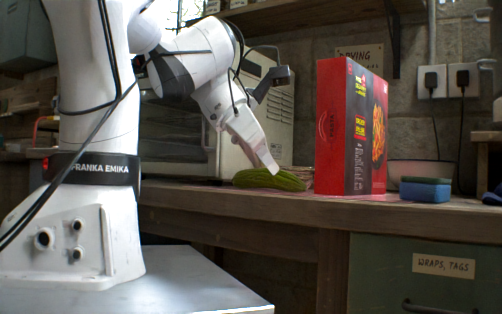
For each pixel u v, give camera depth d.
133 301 0.414
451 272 0.529
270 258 1.424
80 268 0.456
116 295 0.429
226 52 0.743
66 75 0.475
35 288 0.419
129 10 0.497
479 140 0.741
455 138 1.096
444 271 0.534
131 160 0.508
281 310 1.390
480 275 0.507
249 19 1.314
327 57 1.330
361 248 0.605
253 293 0.475
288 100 1.246
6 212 2.092
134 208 0.523
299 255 0.688
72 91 0.473
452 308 0.525
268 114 1.151
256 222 0.740
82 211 0.458
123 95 0.486
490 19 0.836
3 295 0.385
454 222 0.507
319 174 0.712
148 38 0.583
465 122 1.081
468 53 1.080
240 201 0.702
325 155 0.706
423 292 0.549
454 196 0.936
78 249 0.446
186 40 0.707
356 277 0.607
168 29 0.739
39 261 0.442
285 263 1.389
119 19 0.471
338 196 0.662
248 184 0.817
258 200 0.681
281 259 1.399
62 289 0.427
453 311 0.497
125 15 0.484
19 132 2.532
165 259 0.630
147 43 0.592
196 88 0.746
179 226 0.847
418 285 0.554
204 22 0.736
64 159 0.470
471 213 0.496
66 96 0.479
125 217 0.498
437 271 0.540
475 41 1.069
